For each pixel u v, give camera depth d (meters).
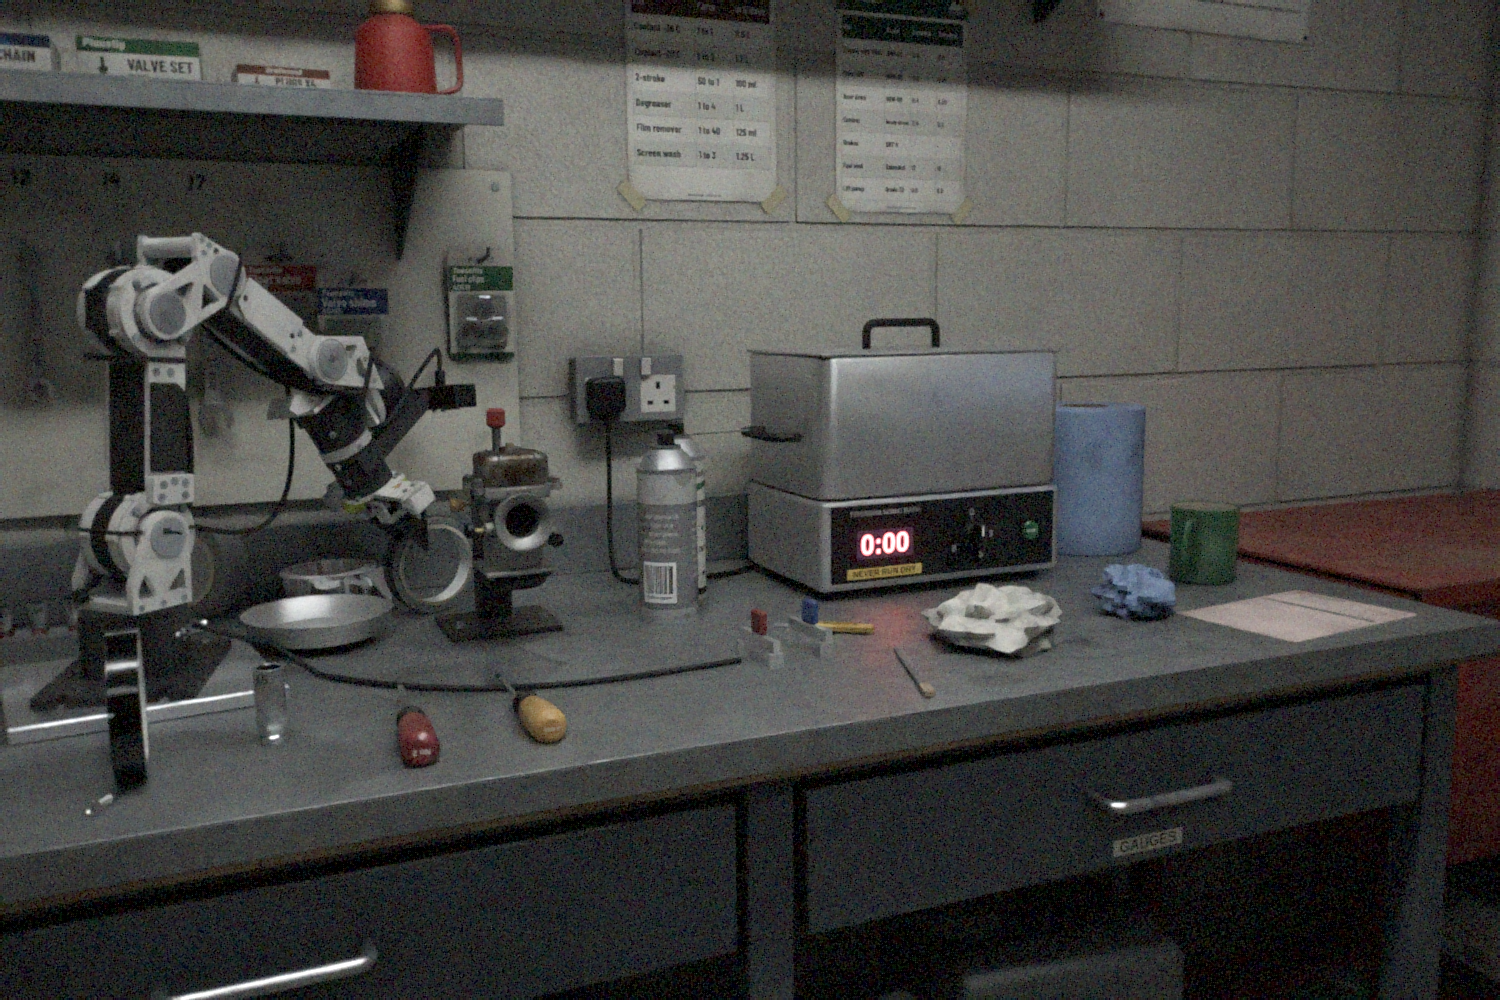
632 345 1.683
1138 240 1.989
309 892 0.944
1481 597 1.537
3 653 1.315
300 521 1.545
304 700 1.144
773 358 1.561
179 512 1.170
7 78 1.165
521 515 1.284
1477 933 2.003
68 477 1.429
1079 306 1.961
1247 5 2.011
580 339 1.654
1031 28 1.863
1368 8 2.113
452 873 0.985
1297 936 2.331
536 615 1.416
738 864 1.112
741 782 1.036
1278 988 2.044
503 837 1.012
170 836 0.865
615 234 1.654
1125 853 1.257
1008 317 1.912
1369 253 2.186
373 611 1.384
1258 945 2.295
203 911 0.915
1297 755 1.335
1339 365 2.193
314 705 1.129
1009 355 1.546
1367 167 2.158
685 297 1.704
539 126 1.598
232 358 1.480
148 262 1.196
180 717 1.096
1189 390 2.069
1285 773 1.331
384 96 1.294
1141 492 1.785
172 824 0.872
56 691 1.101
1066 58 1.893
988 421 1.546
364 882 0.959
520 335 1.622
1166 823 1.274
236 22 1.448
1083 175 1.933
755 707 1.109
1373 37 2.125
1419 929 1.451
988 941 1.509
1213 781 1.269
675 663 1.248
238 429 1.492
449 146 1.558
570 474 1.672
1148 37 1.947
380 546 1.569
